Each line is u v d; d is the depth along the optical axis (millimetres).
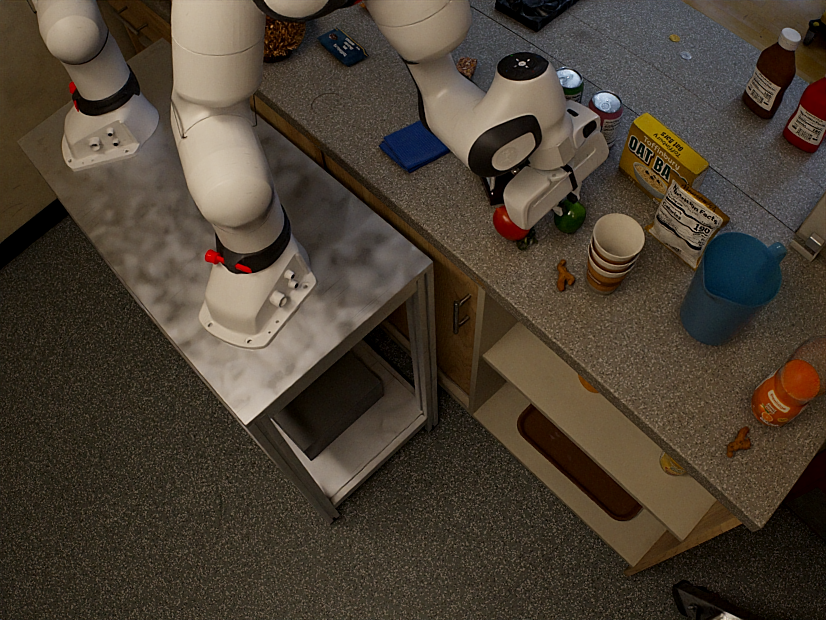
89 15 1043
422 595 1787
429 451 1971
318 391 1800
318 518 1895
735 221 1207
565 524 1856
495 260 1188
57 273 2306
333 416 1767
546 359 1544
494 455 1957
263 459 1978
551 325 1129
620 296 1147
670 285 1152
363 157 1303
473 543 1846
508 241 1205
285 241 1093
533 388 1514
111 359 2143
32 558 1852
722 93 1354
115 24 2042
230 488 1942
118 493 1942
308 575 1823
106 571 1835
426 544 1850
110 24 2028
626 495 1764
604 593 1762
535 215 1090
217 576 1826
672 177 1077
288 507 1912
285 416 1772
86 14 1037
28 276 2307
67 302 2249
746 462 1006
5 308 2251
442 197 1253
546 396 1505
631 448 1441
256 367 1131
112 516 1910
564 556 1815
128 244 1255
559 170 1058
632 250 1073
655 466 1420
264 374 1124
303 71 1420
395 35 750
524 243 1178
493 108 906
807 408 1038
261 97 1422
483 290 1284
